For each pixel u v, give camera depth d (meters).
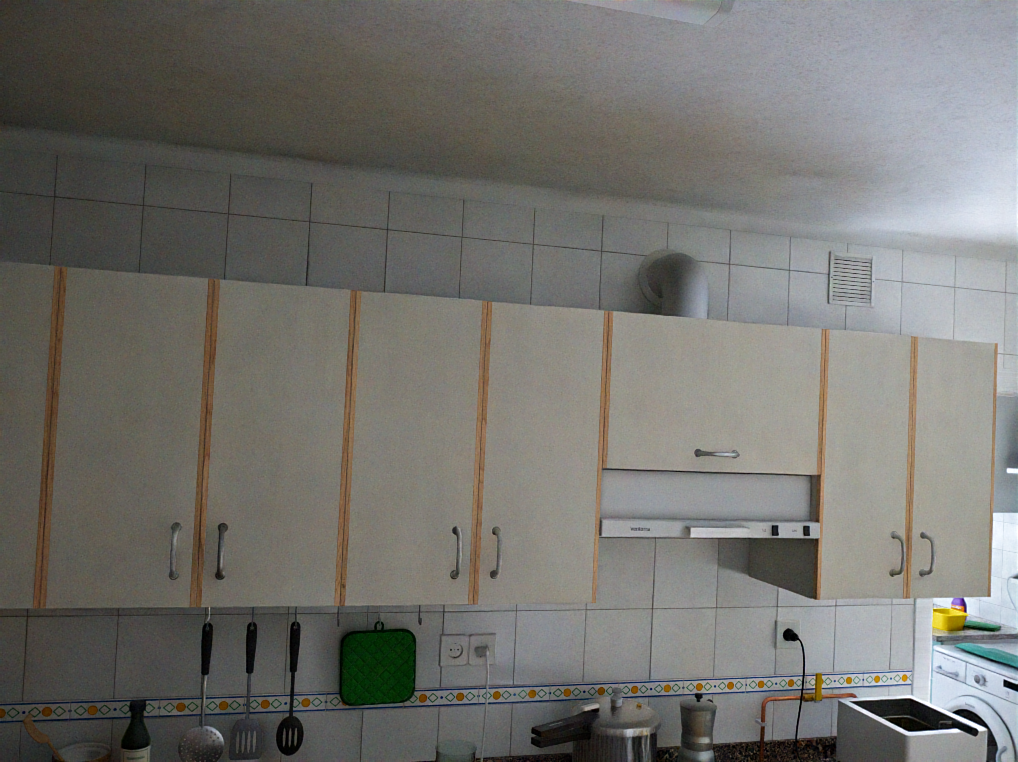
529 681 2.394
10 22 1.480
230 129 2.013
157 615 2.149
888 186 2.226
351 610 2.272
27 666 2.068
